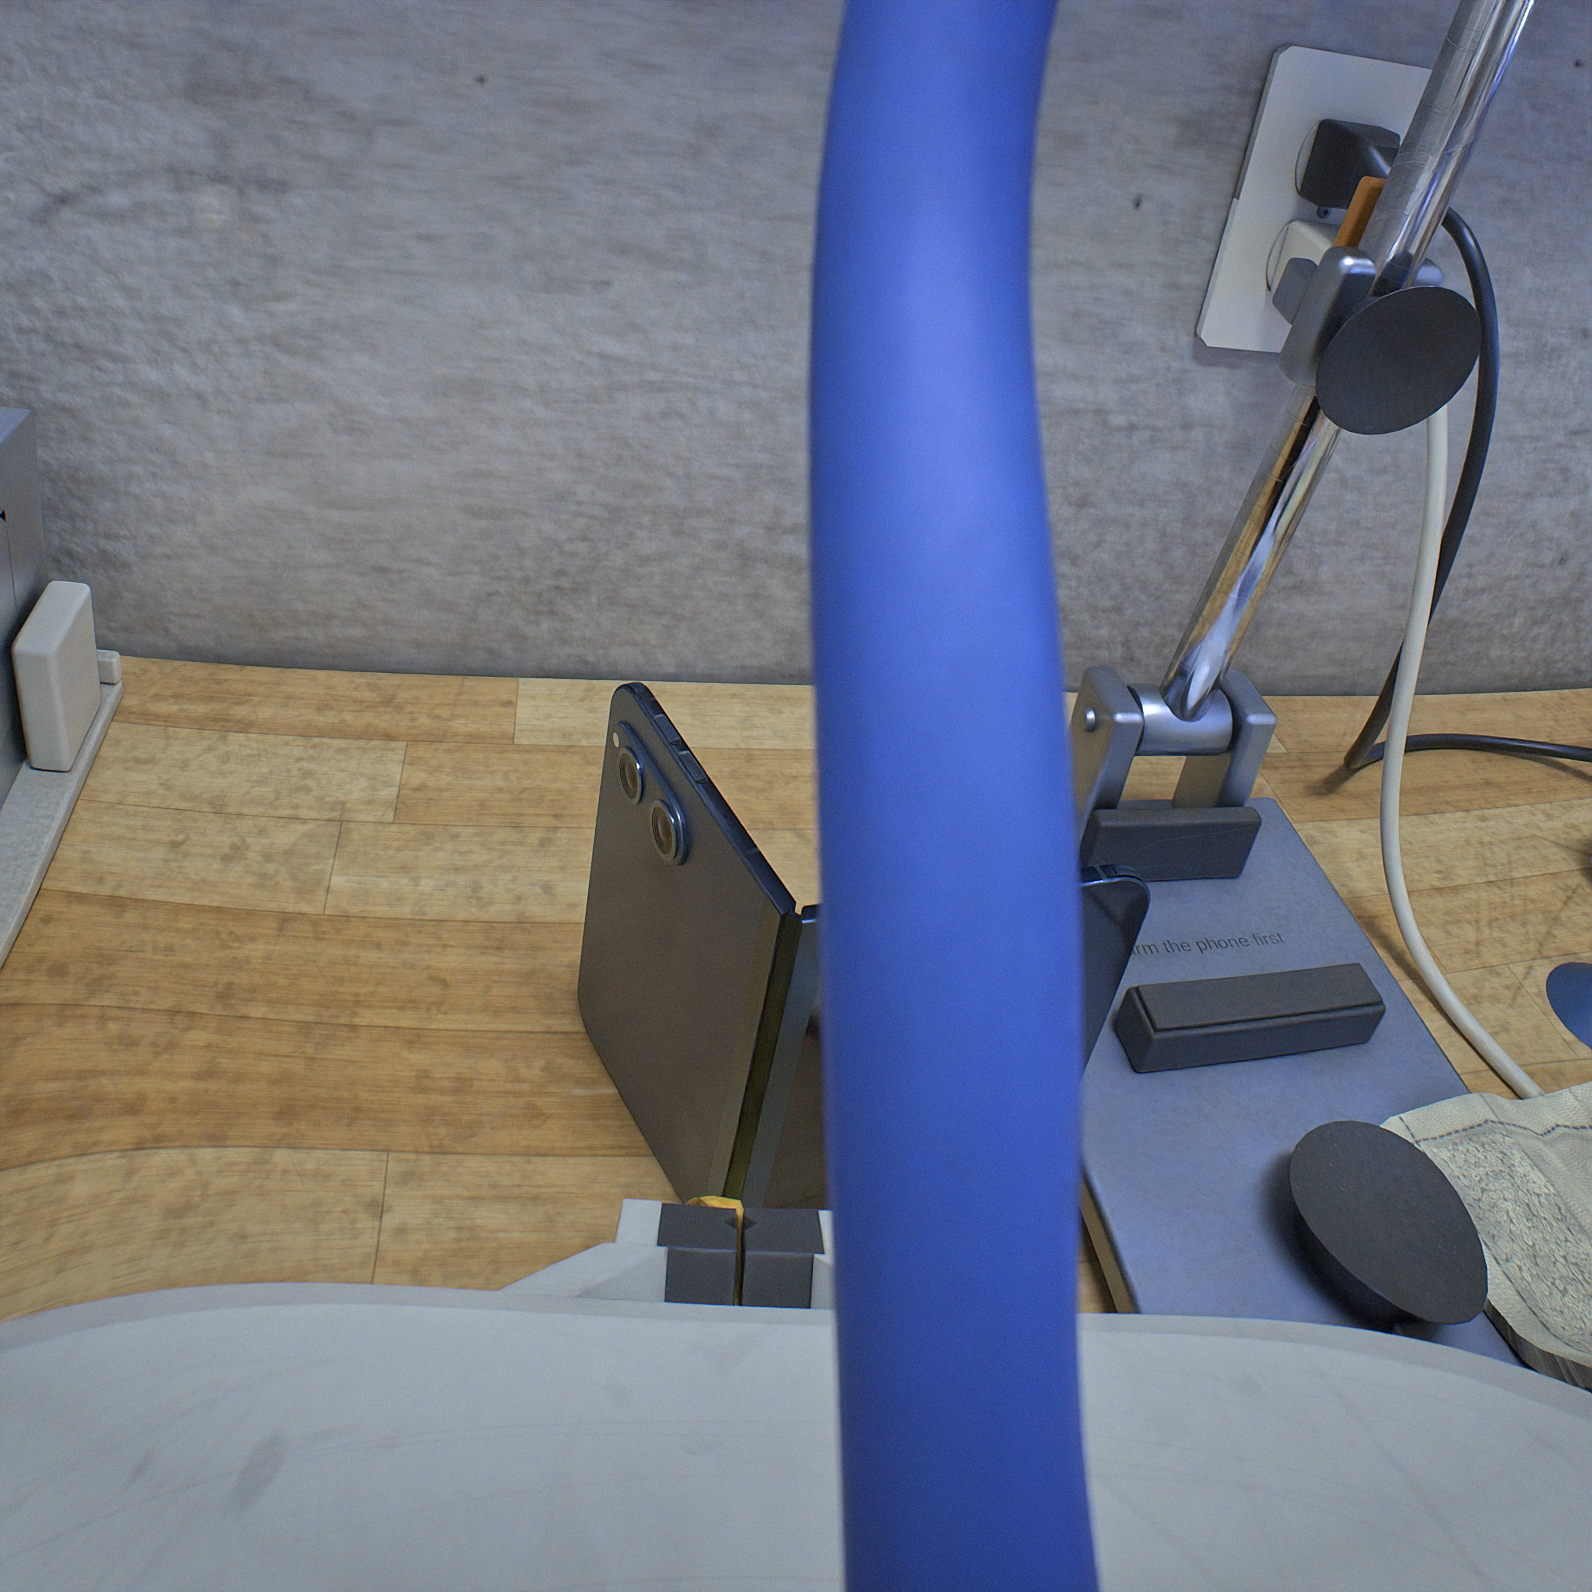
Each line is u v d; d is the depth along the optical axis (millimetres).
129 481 438
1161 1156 308
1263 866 424
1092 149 455
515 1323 101
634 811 299
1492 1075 363
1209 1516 89
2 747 361
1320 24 453
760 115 430
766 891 249
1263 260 478
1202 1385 99
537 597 482
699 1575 80
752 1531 83
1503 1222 295
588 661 497
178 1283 259
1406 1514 94
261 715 440
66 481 434
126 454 434
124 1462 90
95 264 409
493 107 414
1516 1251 291
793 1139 270
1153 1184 300
